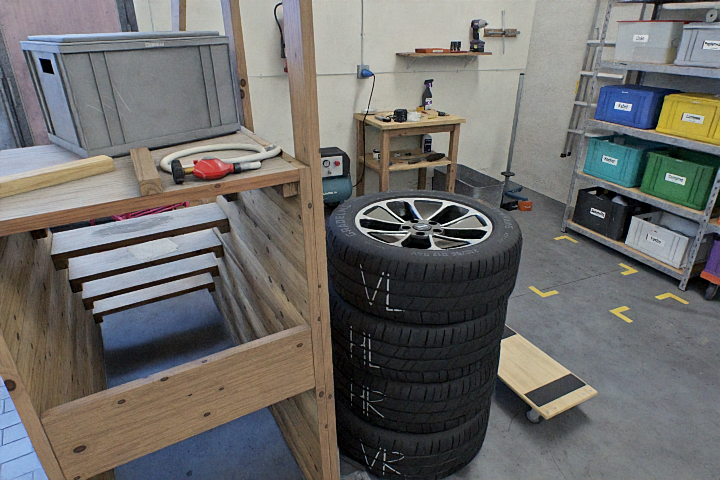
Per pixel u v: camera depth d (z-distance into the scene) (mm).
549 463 1758
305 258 1082
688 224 3143
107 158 986
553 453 1799
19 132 3377
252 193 1369
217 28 3317
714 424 1936
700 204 2784
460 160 4628
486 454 1793
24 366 905
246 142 1207
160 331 2496
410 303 1349
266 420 1939
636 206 3299
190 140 1215
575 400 1887
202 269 2215
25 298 1048
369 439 1616
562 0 4006
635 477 1705
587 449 1817
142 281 2118
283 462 1754
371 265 1351
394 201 1777
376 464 1645
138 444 1045
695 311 2706
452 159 3930
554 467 1742
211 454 1784
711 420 1955
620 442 1849
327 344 1214
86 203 823
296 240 1110
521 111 4662
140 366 2240
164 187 894
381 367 1484
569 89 4088
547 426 1920
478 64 4288
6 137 3367
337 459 1407
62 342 1337
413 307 1352
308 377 1227
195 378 1055
